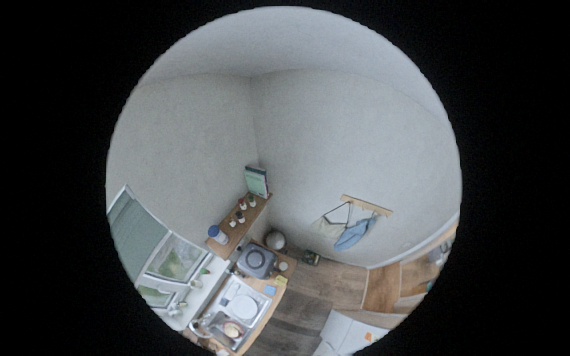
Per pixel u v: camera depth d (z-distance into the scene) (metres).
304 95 0.390
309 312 0.882
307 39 0.090
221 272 0.663
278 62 0.242
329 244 1.218
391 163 0.372
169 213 0.270
